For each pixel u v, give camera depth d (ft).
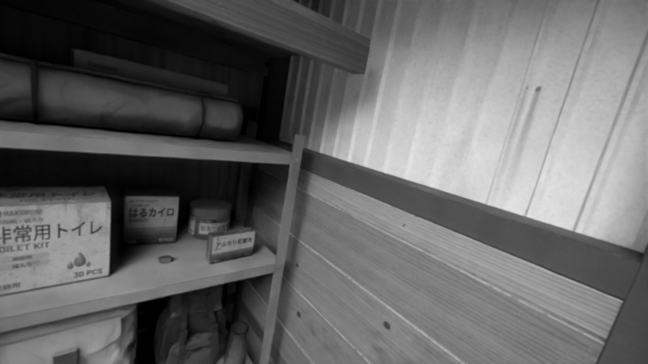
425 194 2.078
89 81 1.957
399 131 2.639
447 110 2.250
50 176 2.892
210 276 2.607
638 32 1.501
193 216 3.256
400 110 2.631
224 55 3.449
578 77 1.653
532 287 1.589
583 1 1.668
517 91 1.920
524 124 1.889
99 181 3.153
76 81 1.903
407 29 2.578
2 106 1.725
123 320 2.493
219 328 3.495
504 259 1.695
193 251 2.982
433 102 2.383
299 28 2.021
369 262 2.491
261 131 4.004
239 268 2.824
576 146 1.688
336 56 2.280
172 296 3.180
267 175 3.887
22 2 2.373
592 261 1.394
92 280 2.270
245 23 1.789
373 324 2.455
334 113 3.327
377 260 2.423
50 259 2.065
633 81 1.487
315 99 3.539
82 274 2.219
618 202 1.555
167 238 3.031
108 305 2.138
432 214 2.035
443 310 1.977
